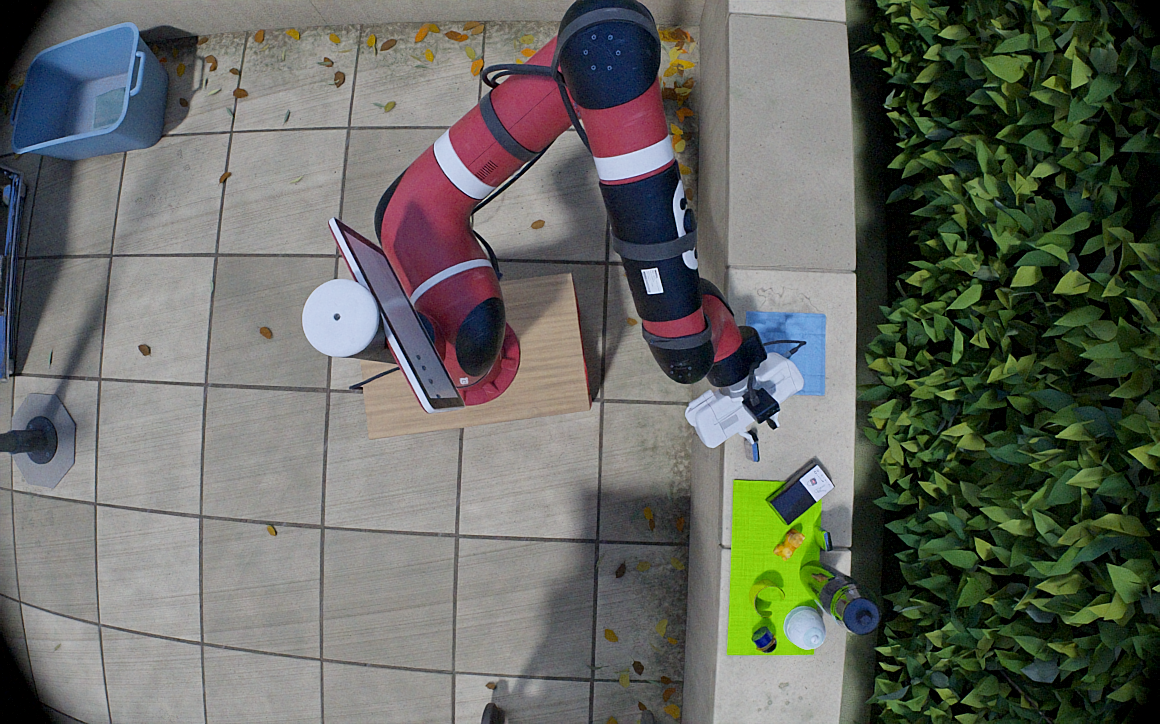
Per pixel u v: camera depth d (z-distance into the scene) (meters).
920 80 1.102
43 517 1.638
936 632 1.079
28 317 1.678
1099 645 0.669
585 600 1.612
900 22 1.103
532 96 0.728
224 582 1.623
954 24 1.053
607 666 1.595
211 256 1.683
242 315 1.670
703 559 1.400
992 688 0.923
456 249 0.815
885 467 1.222
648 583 1.612
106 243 1.689
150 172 1.701
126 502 1.639
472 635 1.608
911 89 1.220
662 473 1.631
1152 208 0.734
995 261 0.976
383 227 0.827
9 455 1.650
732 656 1.064
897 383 1.112
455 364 0.866
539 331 1.183
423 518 1.630
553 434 1.639
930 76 1.095
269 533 1.624
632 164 0.595
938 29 1.067
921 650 1.137
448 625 1.610
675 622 1.602
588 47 0.538
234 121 1.708
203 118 1.709
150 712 1.598
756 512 1.076
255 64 1.717
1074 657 0.729
